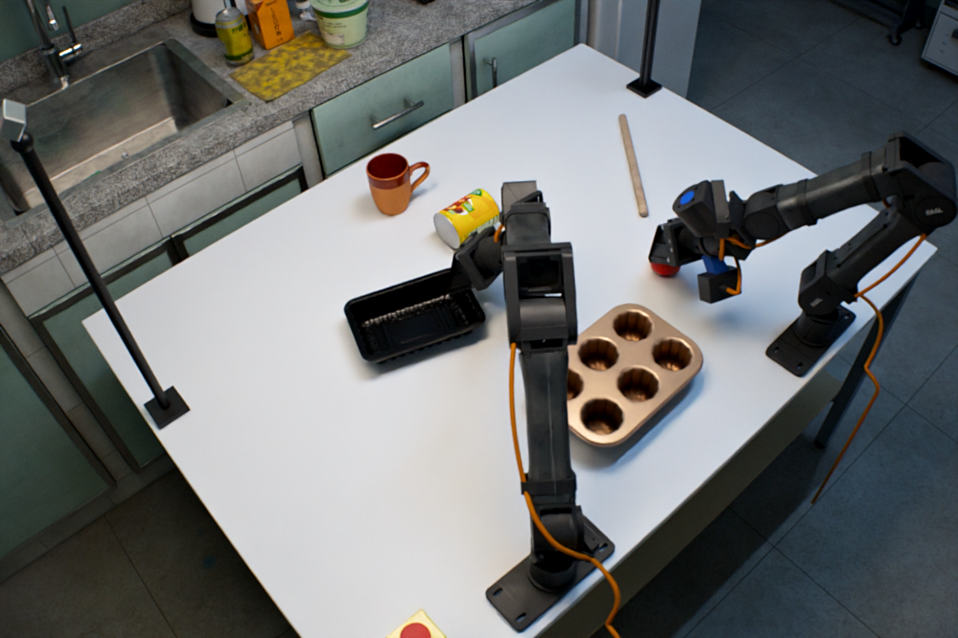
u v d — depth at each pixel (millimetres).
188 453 1286
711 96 3038
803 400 1879
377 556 1164
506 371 1367
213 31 1816
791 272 1484
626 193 1637
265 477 1254
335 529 1194
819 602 1792
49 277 1491
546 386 1031
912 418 2093
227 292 1508
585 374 1289
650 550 1662
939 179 1063
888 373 2191
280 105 1638
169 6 1896
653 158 1704
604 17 2172
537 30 2002
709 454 1249
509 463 1255
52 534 1921
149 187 1528
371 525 1196
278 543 1182
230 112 1629
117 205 1502
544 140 1755
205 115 1834
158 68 1860
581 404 1253
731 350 1375
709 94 3046
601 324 1352
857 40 3284
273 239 1594
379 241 1576
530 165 1703
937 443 2040
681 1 2362
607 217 1594
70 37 1773
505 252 1041
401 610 1111
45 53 1695
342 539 1183
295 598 1126
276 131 1663
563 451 1035
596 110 1819
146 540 1961
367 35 1797
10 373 1547
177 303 1496
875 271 1478
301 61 1730
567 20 2053
